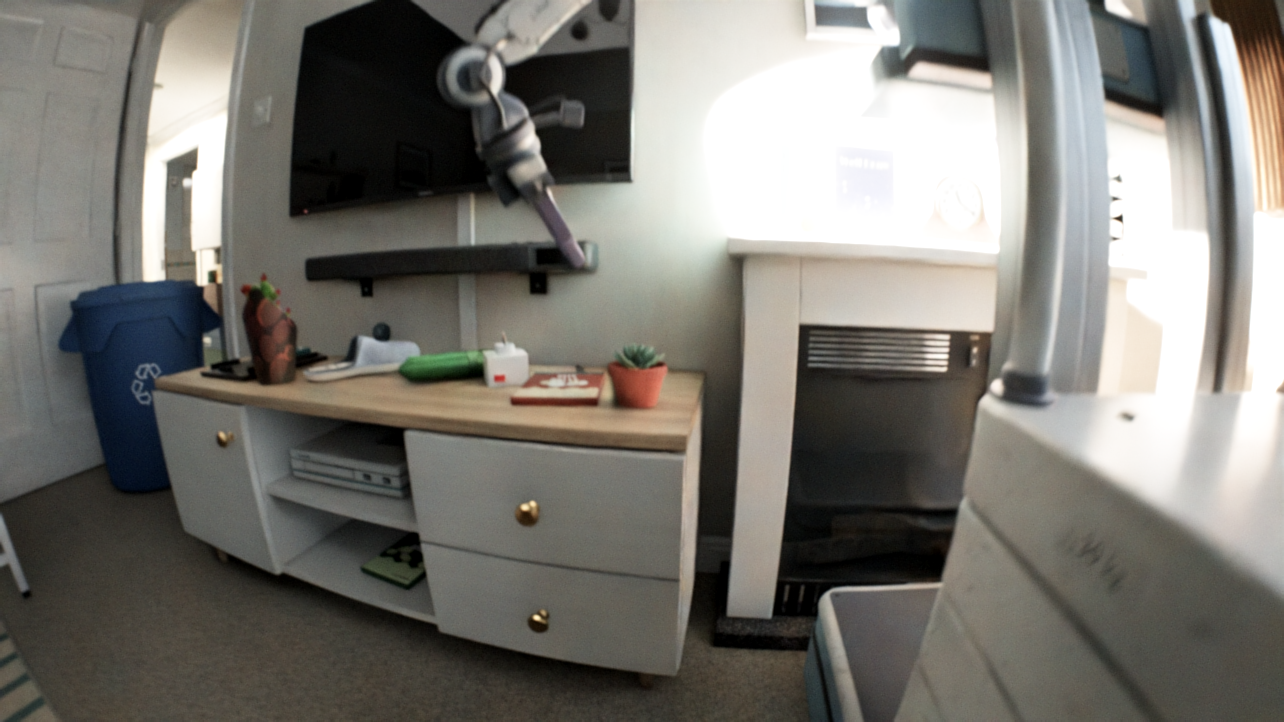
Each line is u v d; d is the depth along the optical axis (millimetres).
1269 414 201
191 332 1367
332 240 1181
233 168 1221
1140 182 791
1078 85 295
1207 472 145
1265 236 621
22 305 916
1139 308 842
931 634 331
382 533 1022
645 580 649
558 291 1090
